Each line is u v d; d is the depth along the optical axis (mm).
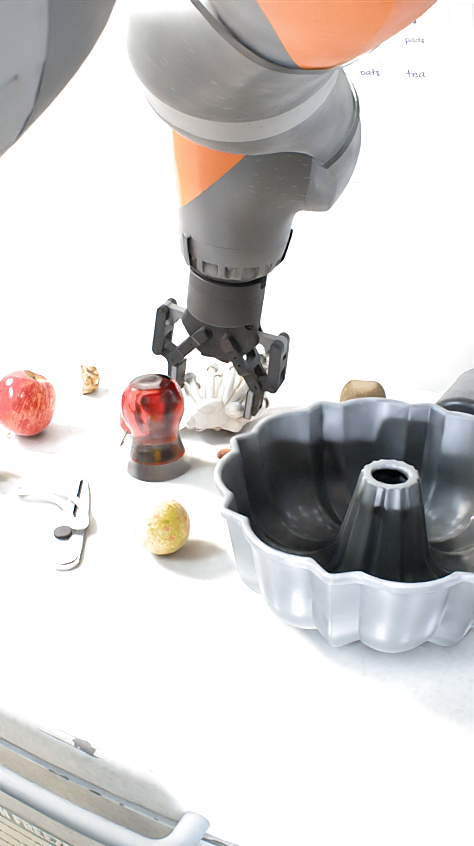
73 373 982
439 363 949
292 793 402
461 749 422
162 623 546
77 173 1074
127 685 488
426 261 899
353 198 907
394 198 883
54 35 128
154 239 1064
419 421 652
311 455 655
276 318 1030
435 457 650
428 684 477
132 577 597
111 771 433
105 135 1025
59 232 1136
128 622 548
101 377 966
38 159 1095
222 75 347
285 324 1027
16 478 742
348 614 466
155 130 987
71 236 1129
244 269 657
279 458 646
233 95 368
